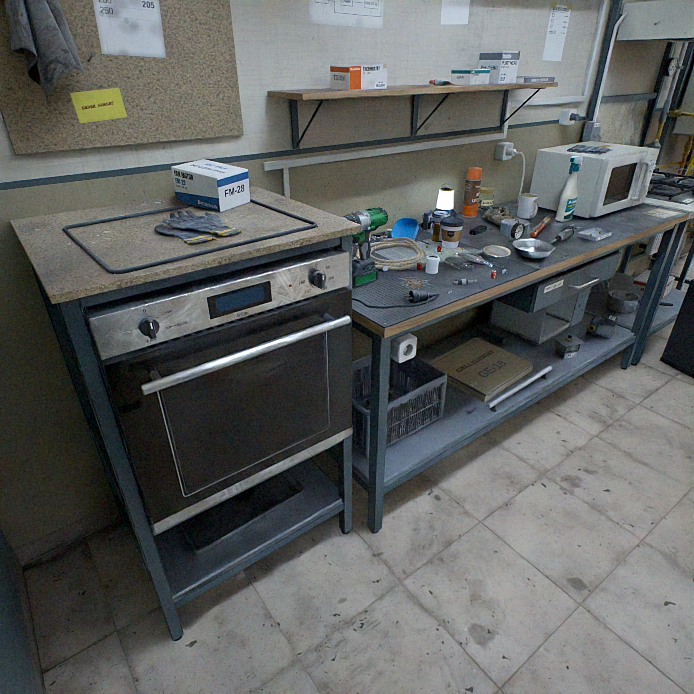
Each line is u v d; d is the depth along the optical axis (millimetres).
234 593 1579
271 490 1715
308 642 1444
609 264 1997
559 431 2262
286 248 1086
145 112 1324
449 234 1794
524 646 1431
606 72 2415
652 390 2539
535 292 1739
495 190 2382
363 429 1729
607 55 2408
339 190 1829
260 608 1535
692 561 1671
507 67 1871
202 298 999
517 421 2326
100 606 1544
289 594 1575
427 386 1811
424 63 1826
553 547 1722
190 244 1067
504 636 1456
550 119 2414
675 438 2215
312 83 1593
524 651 1419
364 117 1765
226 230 1134
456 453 2138
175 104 1360
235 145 1524
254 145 1561
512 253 1790
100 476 1714
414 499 1915
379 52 1694
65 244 1072
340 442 1556
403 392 2121
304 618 1507
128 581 1618
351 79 1495
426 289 1510
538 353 2421
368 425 1695
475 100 2059
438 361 2277
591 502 1897
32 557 1683
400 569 1651
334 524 1813
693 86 2989
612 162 2021
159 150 1398
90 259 989
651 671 1371
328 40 1567
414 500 1910
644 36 2299
